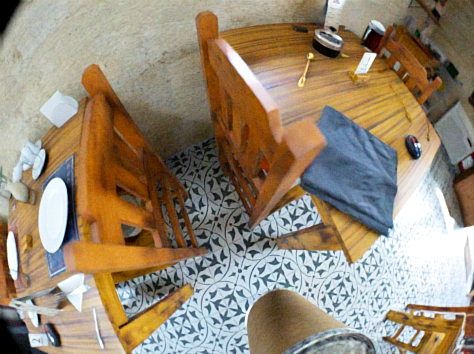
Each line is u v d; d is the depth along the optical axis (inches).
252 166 17.49
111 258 6.95
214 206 42.38
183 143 41.40
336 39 19.76
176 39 19.43
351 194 13.26
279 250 39.76
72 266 4.34
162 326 30.74
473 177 34.73
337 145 14.39
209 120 39.42
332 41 19.17
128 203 12.54
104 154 10.28
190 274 36.40
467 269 33.46
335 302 35.38
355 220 12.90
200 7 16.79
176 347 29.00
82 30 9.33
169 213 24.70
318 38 18.93
